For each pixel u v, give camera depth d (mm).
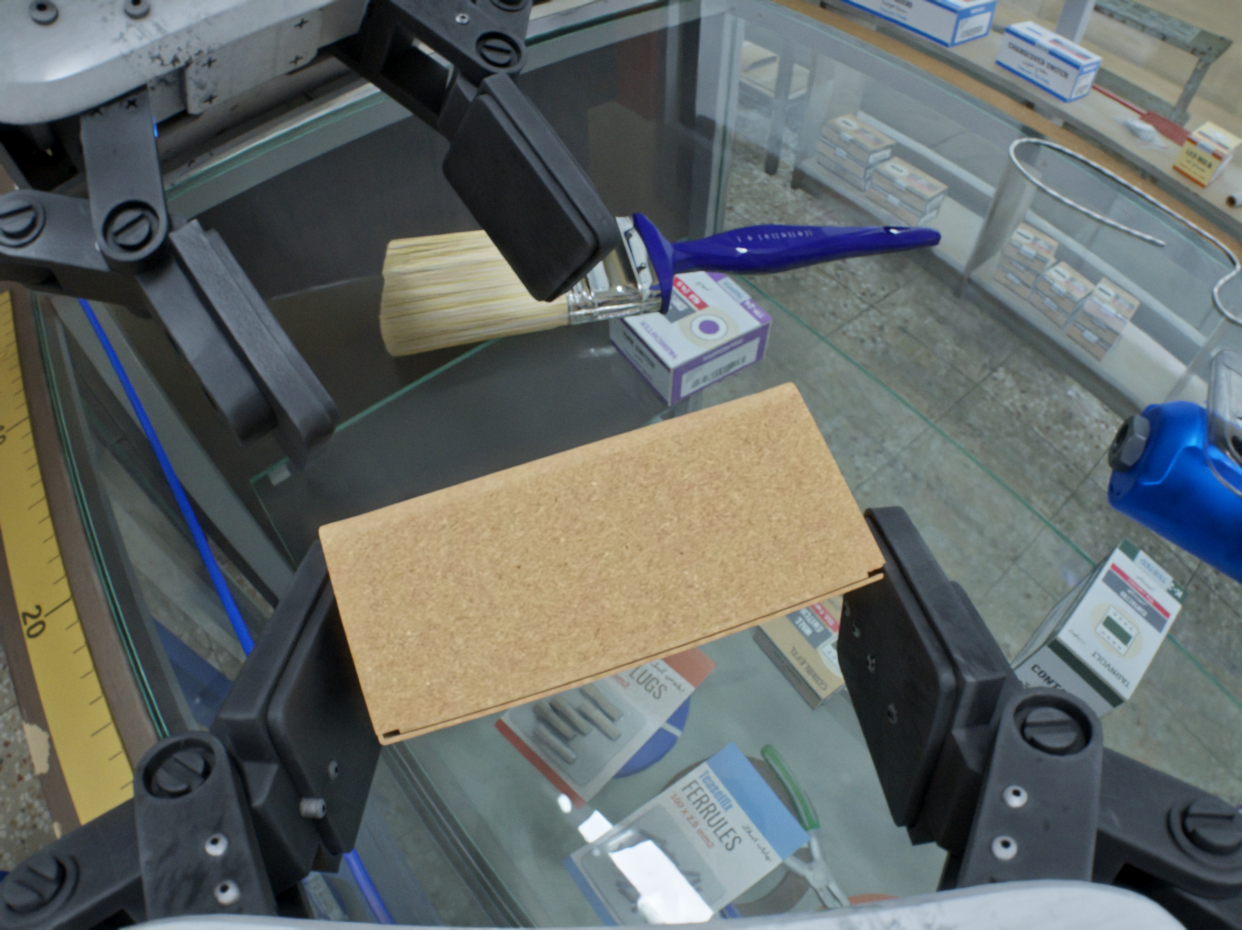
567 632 94
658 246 273
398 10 123
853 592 112
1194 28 1628
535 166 129
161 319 104
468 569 94
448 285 259
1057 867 56
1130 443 204
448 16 127
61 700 184
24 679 189
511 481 97
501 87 127
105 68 92
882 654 99
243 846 63
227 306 101
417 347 255
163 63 99
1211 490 184
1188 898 58
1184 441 187
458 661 92
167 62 99
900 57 420
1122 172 353
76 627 198
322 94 153
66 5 88
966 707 77
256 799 75
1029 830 60
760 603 96
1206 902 57
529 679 92
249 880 60
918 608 89
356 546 94
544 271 147
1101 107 1174
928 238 292
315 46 132
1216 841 57
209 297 100
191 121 130
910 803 88
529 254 147
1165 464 190
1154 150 1091
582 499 97
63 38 88
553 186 130
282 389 103
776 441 100
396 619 93
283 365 104
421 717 90
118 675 192
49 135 117
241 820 66
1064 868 56
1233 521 182
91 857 66
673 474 98
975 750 76
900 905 50
